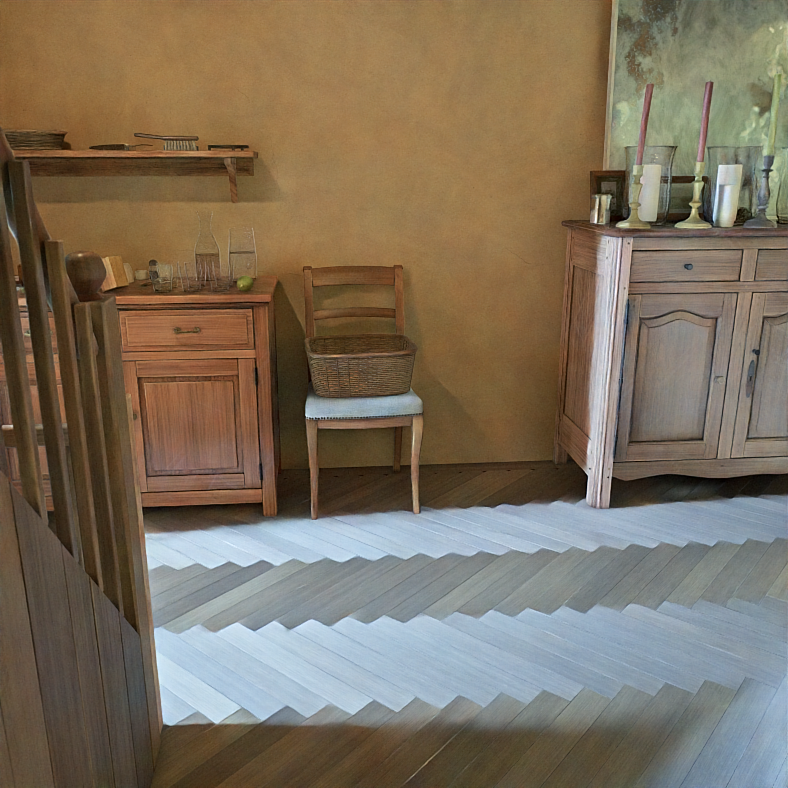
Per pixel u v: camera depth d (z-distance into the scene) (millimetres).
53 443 1150
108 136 2989
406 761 1748
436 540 2786
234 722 1871
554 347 3399
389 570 2578
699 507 3056
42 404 1132
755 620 2293
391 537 2807
